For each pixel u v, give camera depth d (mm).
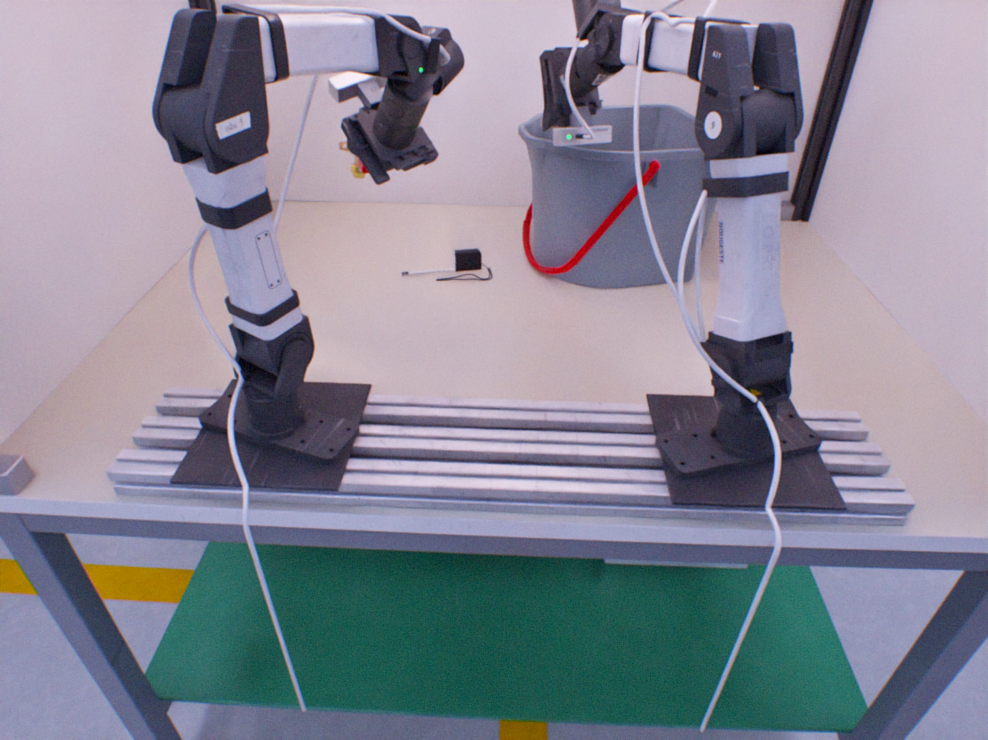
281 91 1415
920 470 829
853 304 1181
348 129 878
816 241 1406
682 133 1272
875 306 1177
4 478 756
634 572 1390
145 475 755
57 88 925
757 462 771
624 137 1333
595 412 864
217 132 560
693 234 1179
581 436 817
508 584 1363
